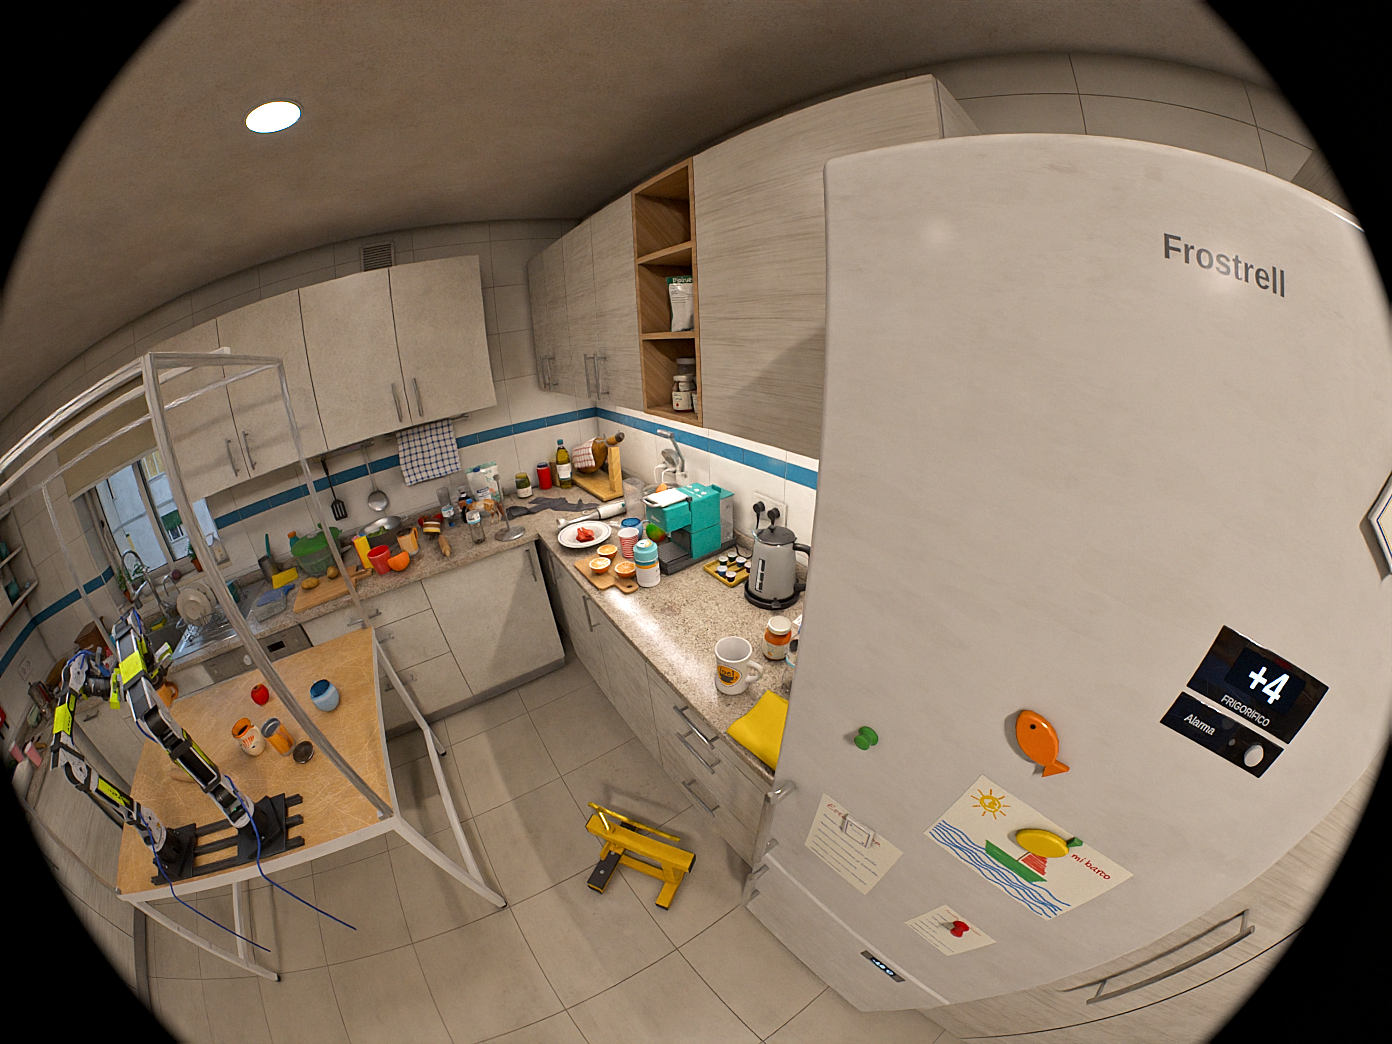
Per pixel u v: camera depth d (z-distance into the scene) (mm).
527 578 1850
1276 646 72
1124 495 164
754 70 614
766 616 1215
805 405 770
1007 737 263
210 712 736
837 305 294
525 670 2002
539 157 1028
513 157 983
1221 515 109
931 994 380
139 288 429
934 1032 501
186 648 878
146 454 802
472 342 1552
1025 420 208
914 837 374
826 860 548
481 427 1999
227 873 335
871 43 442
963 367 232
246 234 683
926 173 192
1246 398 81
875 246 248
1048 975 191
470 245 1602
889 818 404
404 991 601
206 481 946
